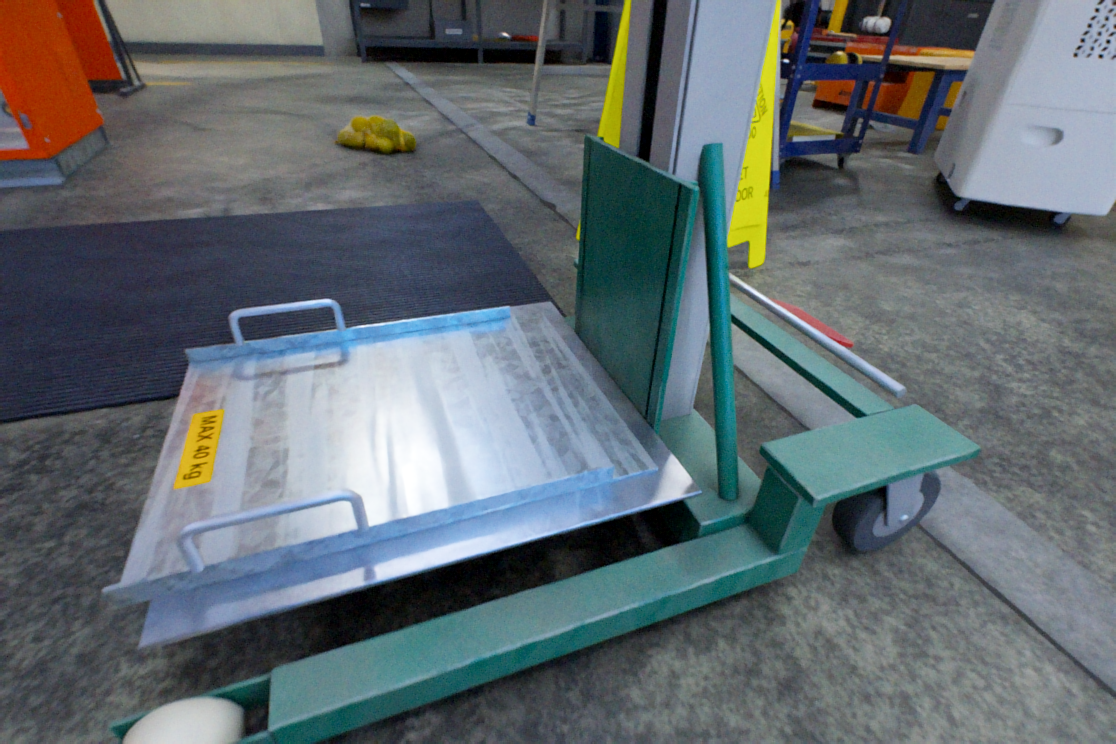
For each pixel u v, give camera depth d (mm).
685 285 597
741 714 495
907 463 527
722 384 559
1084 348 1091
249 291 1143
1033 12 1485
